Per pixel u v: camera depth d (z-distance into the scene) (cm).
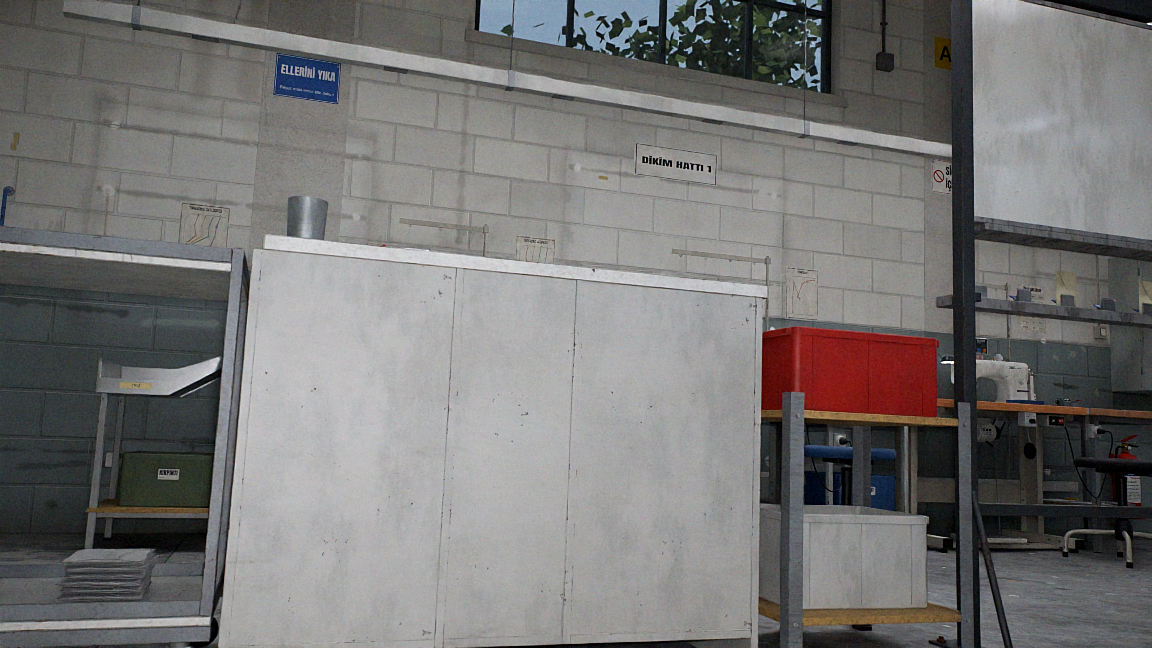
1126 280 567.9
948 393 532.4
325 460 171.0
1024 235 247.5
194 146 414.5
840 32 534.8
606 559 186.5
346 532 170.9
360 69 442.2
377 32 446.8
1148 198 262.3
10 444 379.6
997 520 534.4
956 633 249.3
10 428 380.3
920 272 535.3
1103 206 256.6
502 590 179.1
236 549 164.2
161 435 397.9
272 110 426.8
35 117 395.3
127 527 390.1
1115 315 264.1
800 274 508.6
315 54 369.2
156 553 335.3
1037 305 255.5
